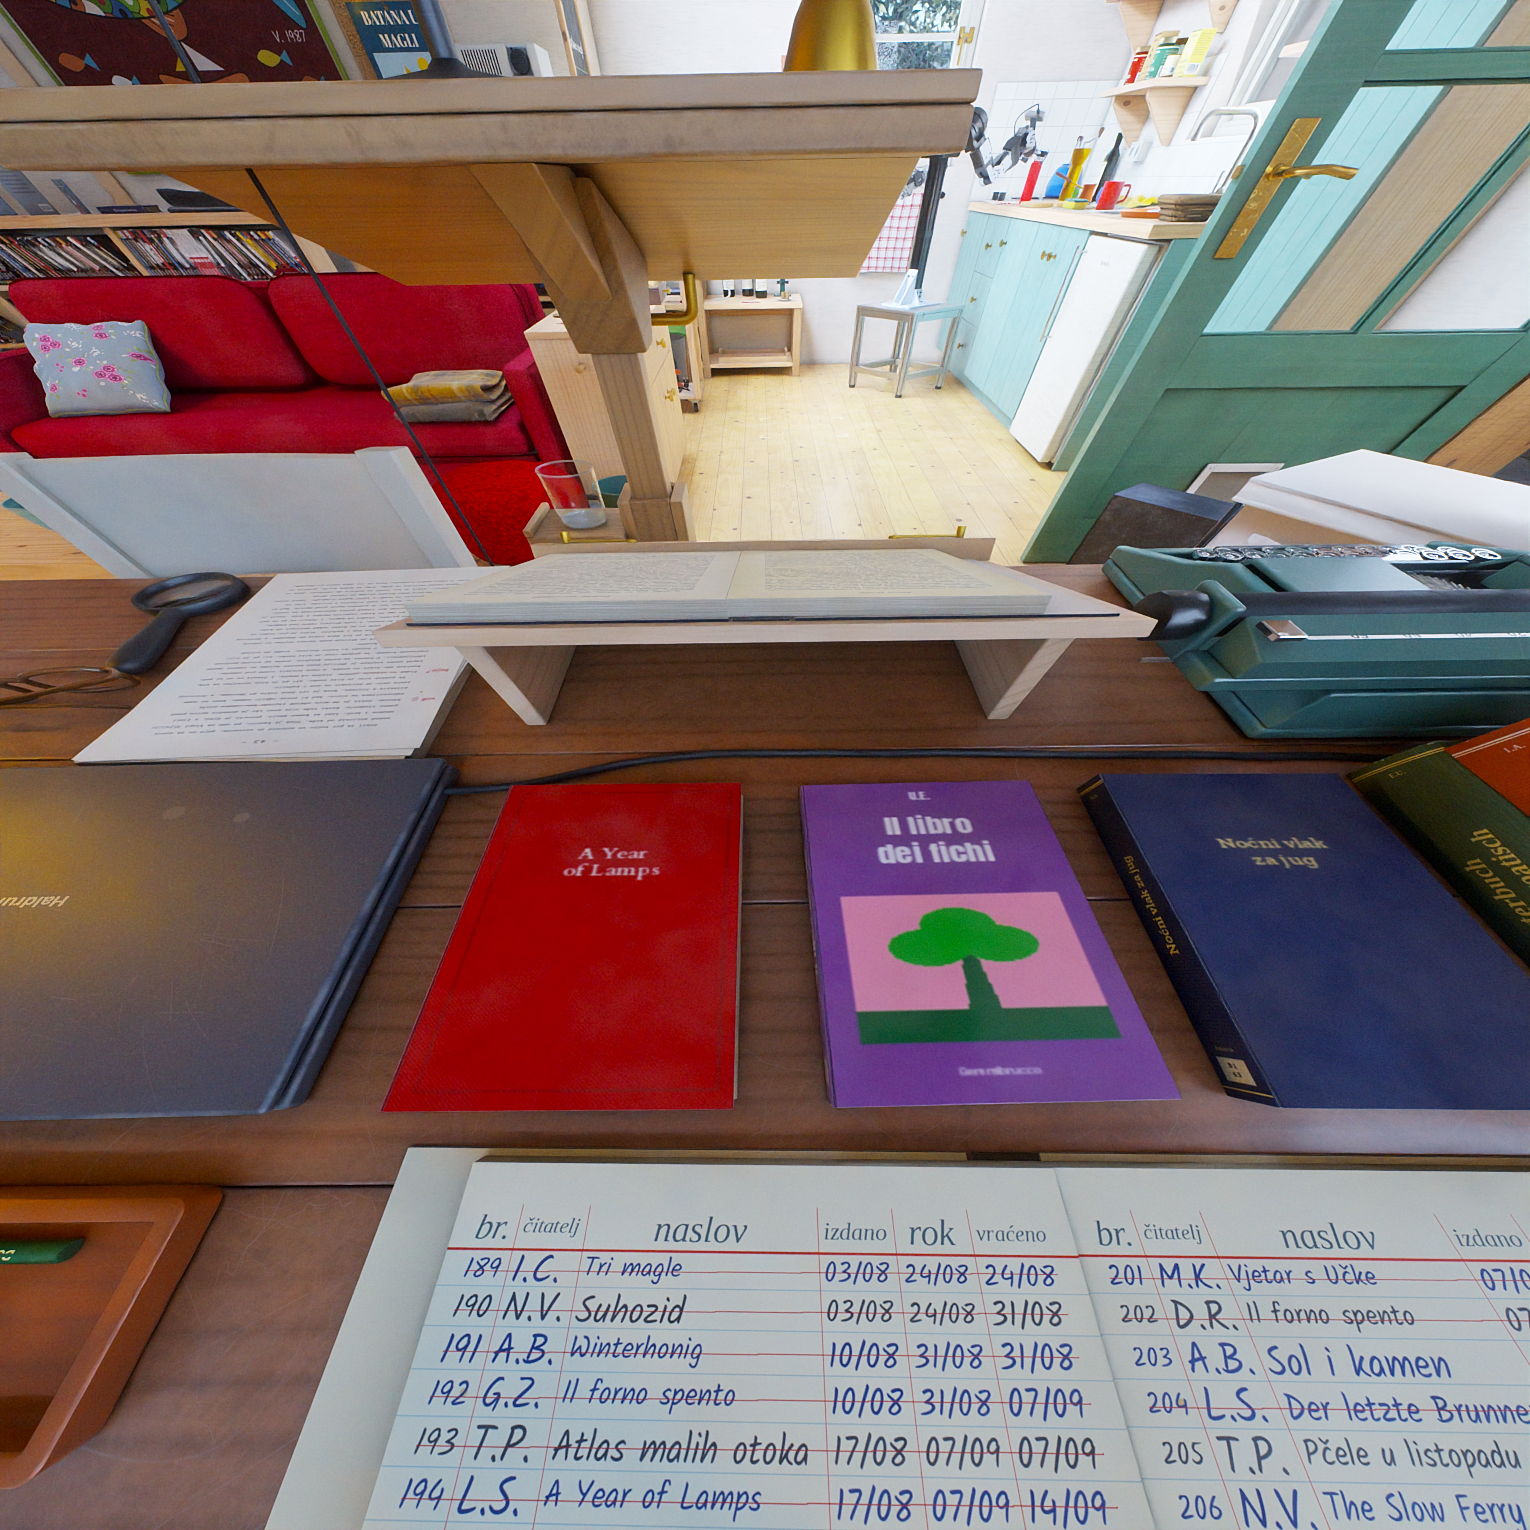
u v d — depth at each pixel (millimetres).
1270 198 985
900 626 258
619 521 733
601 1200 183
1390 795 294
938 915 242
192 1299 176
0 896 253
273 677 377
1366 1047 201
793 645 416
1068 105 2694
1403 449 1429
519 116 267
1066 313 2119
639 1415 151
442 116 267
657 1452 147
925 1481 143
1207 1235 176
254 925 242
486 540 1691
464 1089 197
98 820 283
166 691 368
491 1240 177
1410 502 846
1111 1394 152
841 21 265
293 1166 199
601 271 424
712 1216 180
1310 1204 180
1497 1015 208
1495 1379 154
